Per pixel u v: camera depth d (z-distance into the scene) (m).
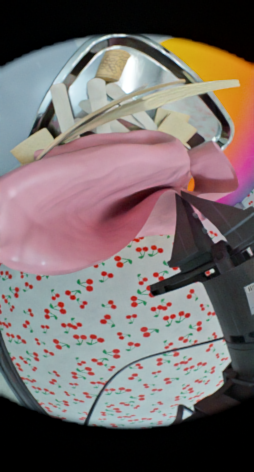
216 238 0.404
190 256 0.085
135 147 0.051
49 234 0.063
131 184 0.085
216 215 0.075
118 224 0.117
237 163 0.213
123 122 0.114
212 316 0.259
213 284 0.068
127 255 0.351
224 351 0.181
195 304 0.282
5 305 0.219
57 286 0.284
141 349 0.208
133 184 0.087
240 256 0.073
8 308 0.216
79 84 0.052
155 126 0.115
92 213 0.106
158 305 0.281
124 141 0.094
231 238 0.067
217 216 0.074
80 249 0.075
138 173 0.066
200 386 0.105
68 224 0.079
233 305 0.052
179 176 0.107
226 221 0.067
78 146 0.088
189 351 0.198
